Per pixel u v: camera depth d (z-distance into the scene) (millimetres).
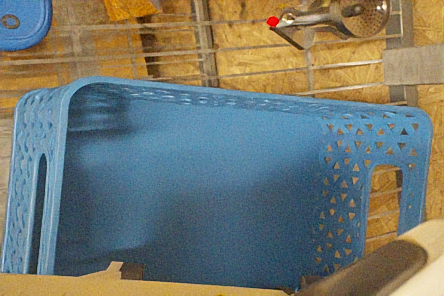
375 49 658
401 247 127
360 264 131
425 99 618
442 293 112
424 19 601
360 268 130
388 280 117
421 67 551
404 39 600
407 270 116
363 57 674
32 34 406
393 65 576
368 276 125
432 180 632
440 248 119
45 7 410
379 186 694
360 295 119
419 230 132
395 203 680
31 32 406
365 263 130
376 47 656
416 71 556
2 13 397
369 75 672
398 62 570
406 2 596
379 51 654
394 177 673
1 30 398
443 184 622
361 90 686
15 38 401
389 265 123
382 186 690
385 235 612
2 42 399
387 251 129
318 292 130
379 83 588
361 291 121
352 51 685
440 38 590
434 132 617
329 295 128
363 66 676
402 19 596
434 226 129
